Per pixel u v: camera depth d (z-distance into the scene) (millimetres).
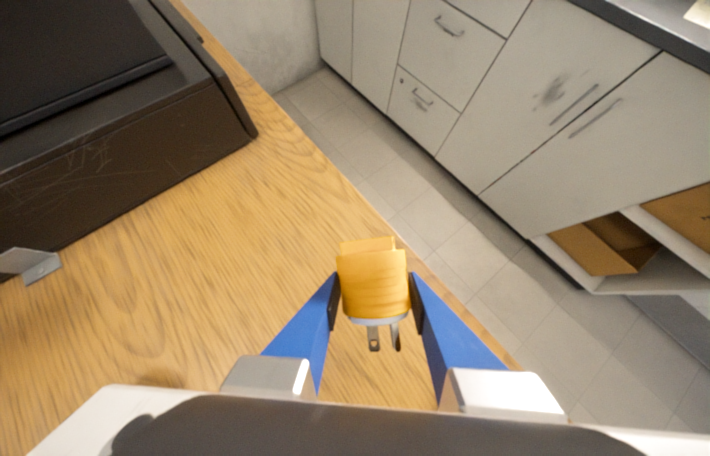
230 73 359
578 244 1023
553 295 1132
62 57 171
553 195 893
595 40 570
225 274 248
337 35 1325
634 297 1096
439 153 1253
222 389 58
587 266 1047
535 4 615
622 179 695
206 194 282
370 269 94
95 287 241
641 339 1065
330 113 1540
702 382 1007
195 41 238
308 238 263
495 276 1162
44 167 189
